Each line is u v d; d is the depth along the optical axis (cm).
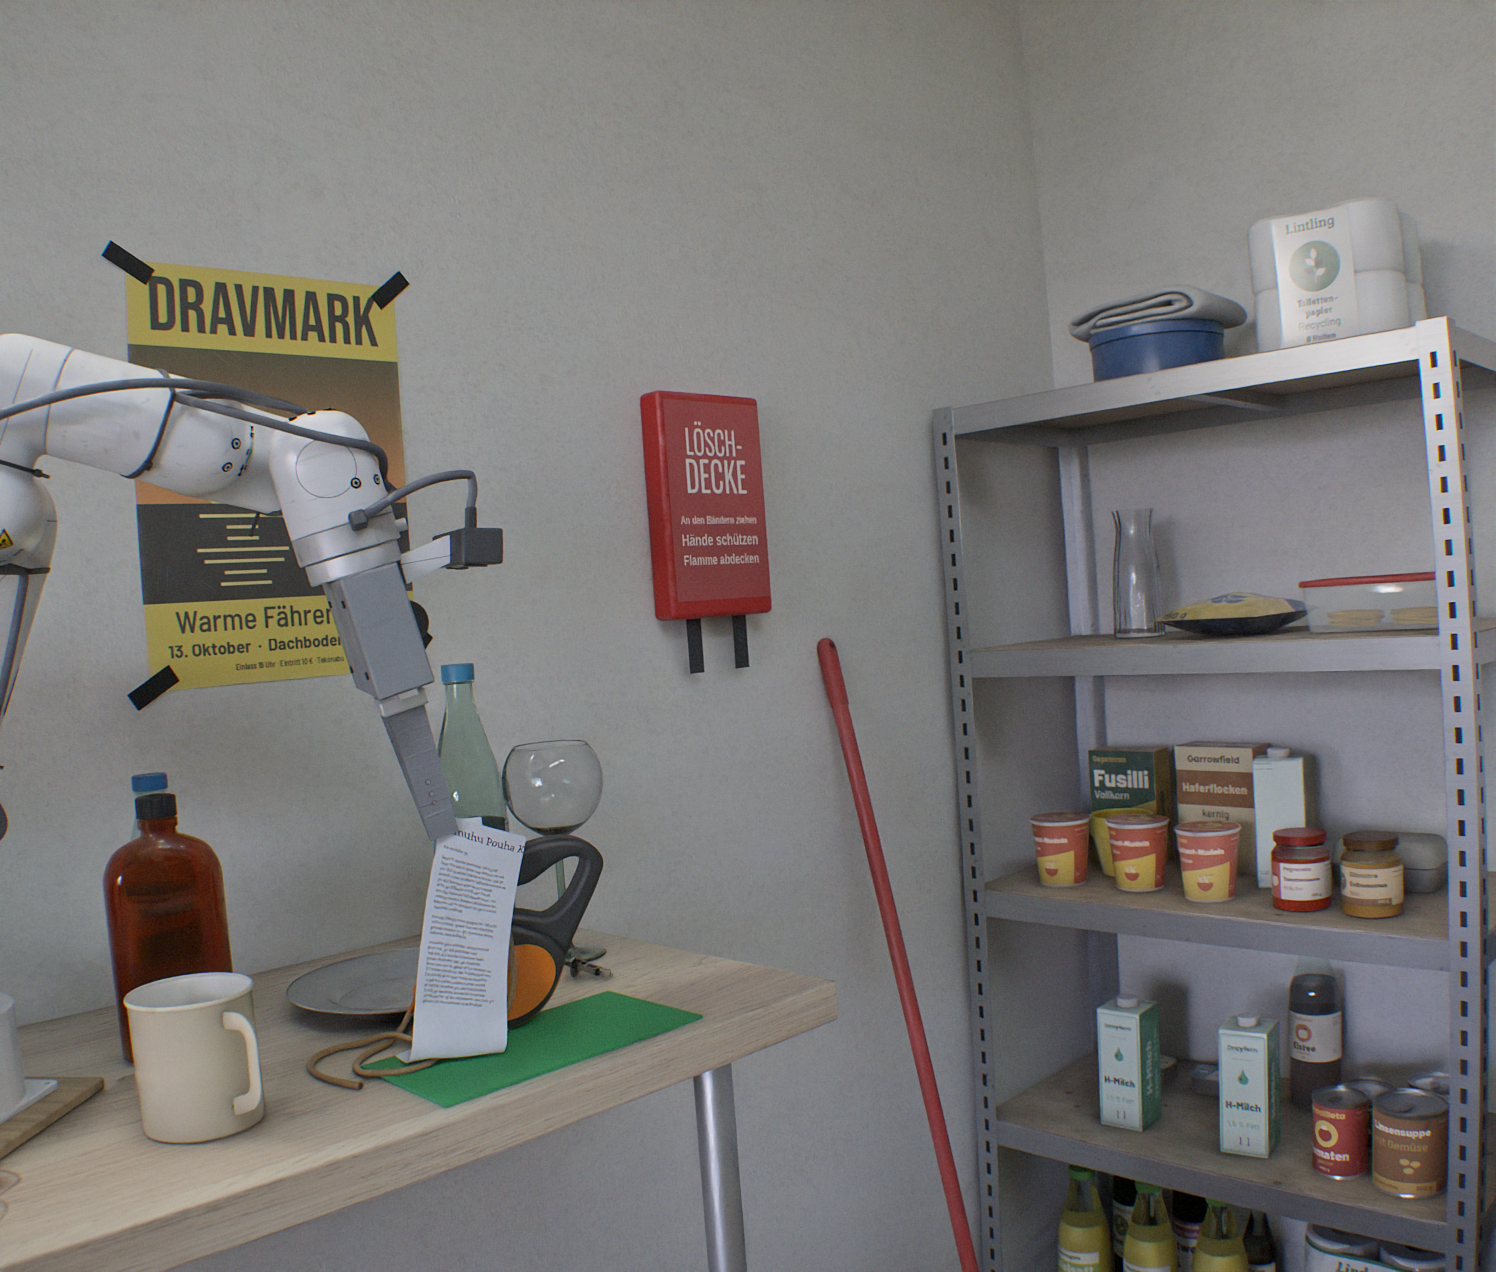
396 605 90.7
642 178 166.2
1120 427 222.9
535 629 152.3
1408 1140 160.4
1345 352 156.6
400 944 135.2
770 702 178.9
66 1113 88.0
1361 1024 198.5
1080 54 223.0
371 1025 107.2
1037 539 226.4
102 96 118.5
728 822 172.6
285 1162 78.8
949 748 206.6
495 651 148.4
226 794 125.7
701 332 172.4
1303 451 200.5
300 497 91.4
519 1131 88.9
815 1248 181.5
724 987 112.3
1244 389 191.4
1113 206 221.2
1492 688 181.8
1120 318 191.1
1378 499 192.4
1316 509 199.6
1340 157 191.9
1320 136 193.9
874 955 192.3
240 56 128.4
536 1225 148.7
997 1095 213.2
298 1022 108.9
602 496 159.9
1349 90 189.8
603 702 158.9
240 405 91.8
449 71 146.2
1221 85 204.8
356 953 132.3
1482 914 149.3
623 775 160.6
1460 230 180.0
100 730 117.4
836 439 190.4
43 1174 77.3
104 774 117.5
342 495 91.8
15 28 112.6
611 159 162.7
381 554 93.8
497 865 100.8
